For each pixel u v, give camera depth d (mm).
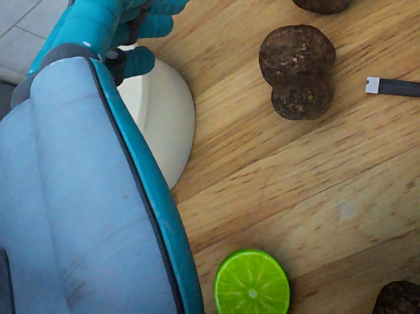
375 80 313
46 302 74
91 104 91
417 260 255
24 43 543
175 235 77
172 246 74
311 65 315
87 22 114
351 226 285
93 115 89
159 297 68
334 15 360
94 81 96
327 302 275
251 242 322
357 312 263
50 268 78
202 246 346
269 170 337
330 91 310
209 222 351
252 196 337
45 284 77
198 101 413
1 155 102
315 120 331
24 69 580
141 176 82
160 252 73
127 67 198
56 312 72
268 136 351
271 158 341
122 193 78
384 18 332
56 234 78
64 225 77
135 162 84
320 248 291
